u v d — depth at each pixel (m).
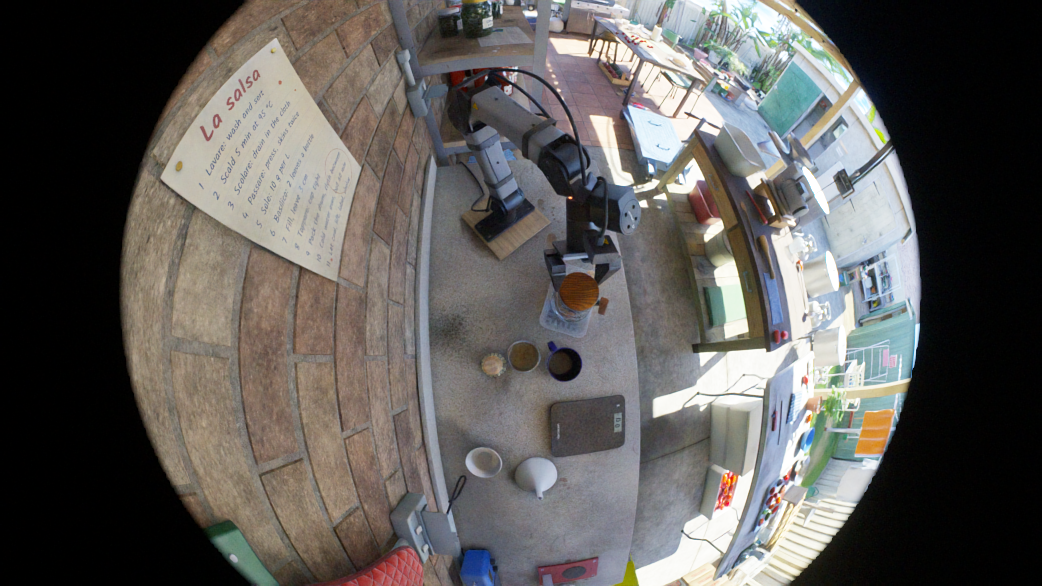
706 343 1.395
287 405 0.170
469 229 0.753
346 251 0.334
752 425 0.988
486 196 0.783
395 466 0.371
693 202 1.616
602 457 0.595
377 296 0.433
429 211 0.736
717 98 2.587
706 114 2.342
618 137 2.025
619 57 2.615
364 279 0.394
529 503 0.555
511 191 0.587
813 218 1.217
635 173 1.913
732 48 3.003
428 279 0.709
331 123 0.244
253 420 0.113
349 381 0.305
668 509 1.219
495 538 0.513
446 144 0.844
